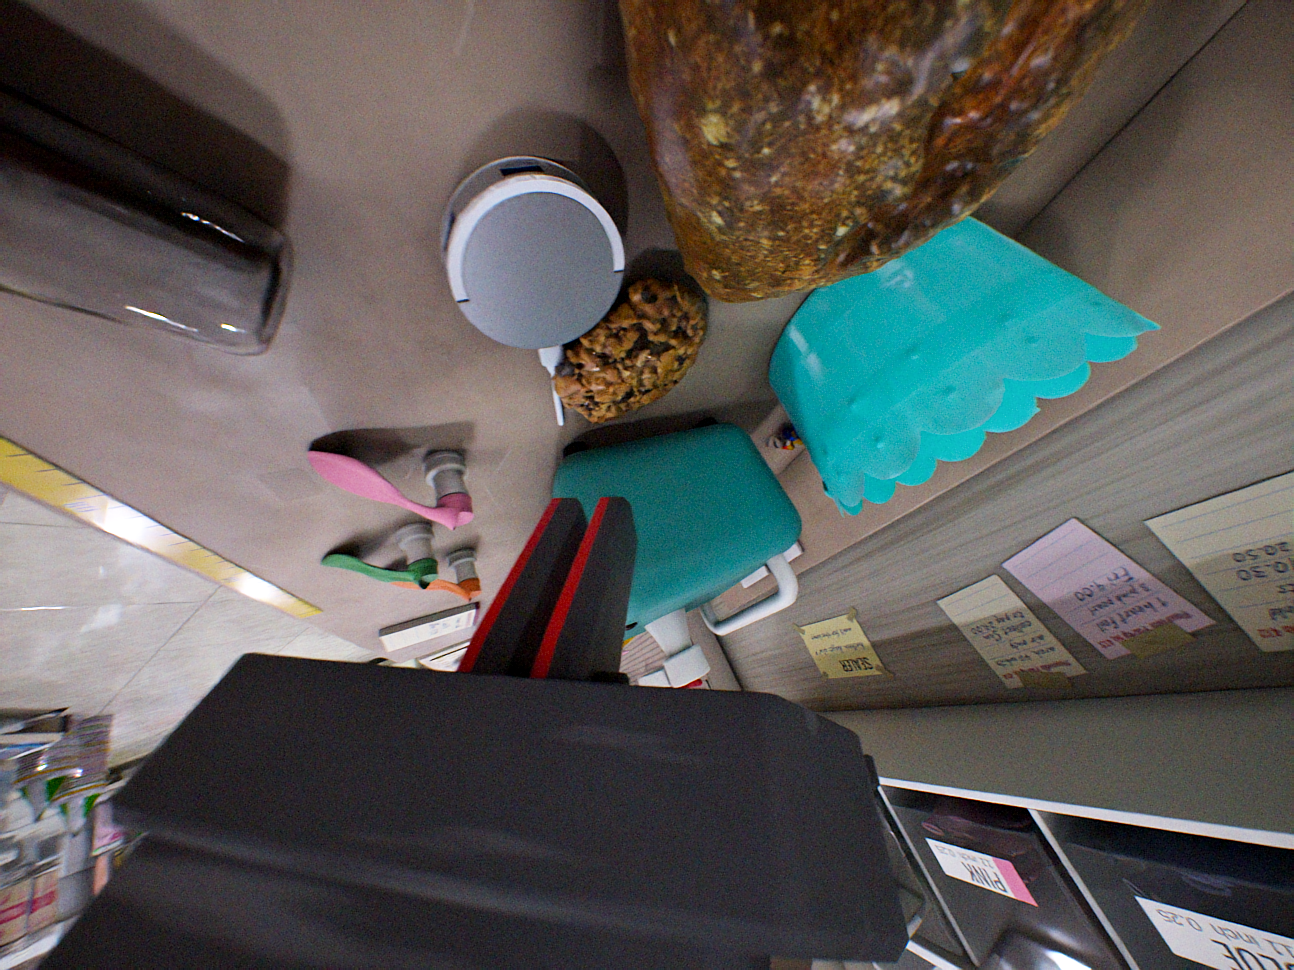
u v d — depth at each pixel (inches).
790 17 2.44
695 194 4.01
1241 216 7.66
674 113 3.30
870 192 3.47
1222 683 9.91
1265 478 8.63
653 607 9.06
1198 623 10.04
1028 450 12.64
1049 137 8.06
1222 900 7.73
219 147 3.48
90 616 54.92
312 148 3.78
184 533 7.27
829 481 10.48
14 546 40.31
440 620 17.72
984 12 2.21
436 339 6.25
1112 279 9.54
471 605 18.57
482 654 2.76
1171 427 9.76
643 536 9.04
